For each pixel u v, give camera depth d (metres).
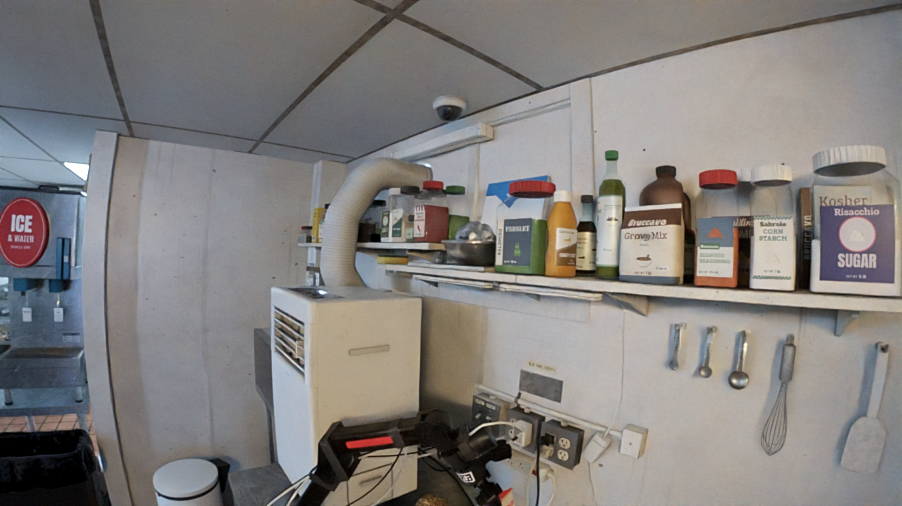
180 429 1.562
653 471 0.745
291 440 0.967
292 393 0.941
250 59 0.850
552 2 0.628
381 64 0.922
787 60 0.564
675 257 0.575
